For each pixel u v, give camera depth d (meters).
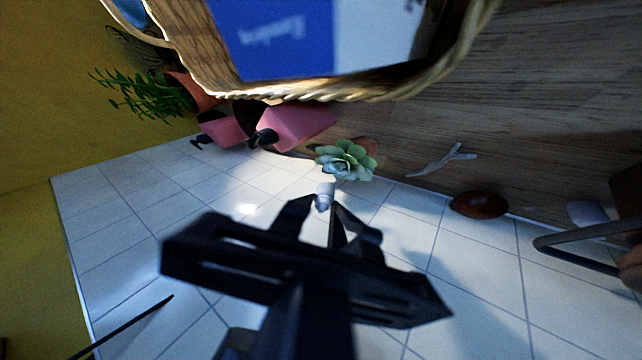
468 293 0.187
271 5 0.060
